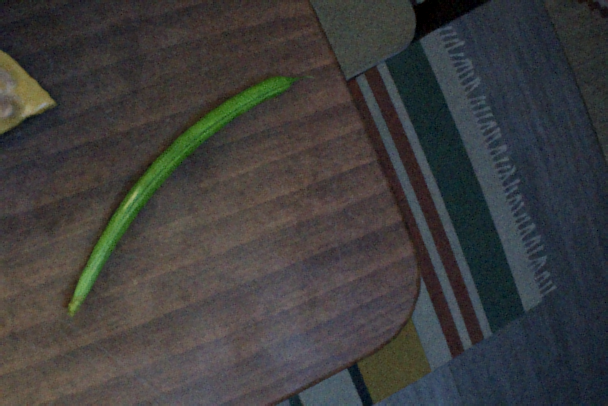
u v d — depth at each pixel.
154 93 0.270
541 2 1.206
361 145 0.287
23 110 0.252
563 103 1.199
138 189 0.257
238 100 0.267
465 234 1.124
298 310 0.277
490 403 1.122
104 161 0.264
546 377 1.153
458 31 1.154
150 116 0.269
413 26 0.616
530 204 1.164
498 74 1.167
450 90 1.136
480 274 1.126
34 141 0.258
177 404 0.263
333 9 0.597
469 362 1.116
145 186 0.257
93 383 0.257
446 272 1.111
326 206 0.282
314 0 0.593
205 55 0.275
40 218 0.257
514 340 1.140
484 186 1.139
